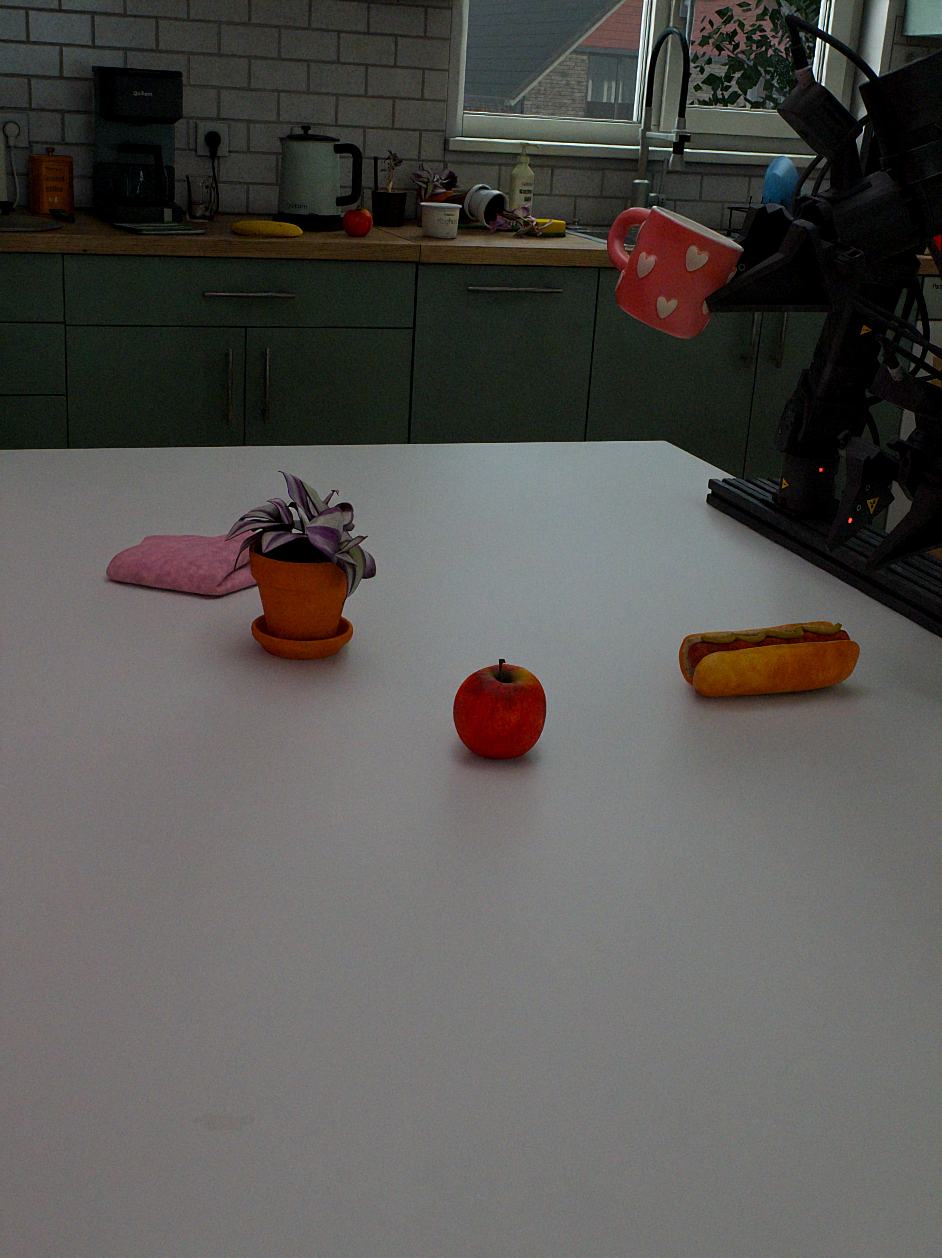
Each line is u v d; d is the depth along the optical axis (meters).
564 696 1.218
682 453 2.089
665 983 0.830
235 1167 0.670
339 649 1.281
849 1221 0.661
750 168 4.327
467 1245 0.633
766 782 1.086
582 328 3.669
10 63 3.624
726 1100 0.736
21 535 1.546
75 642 1.268
